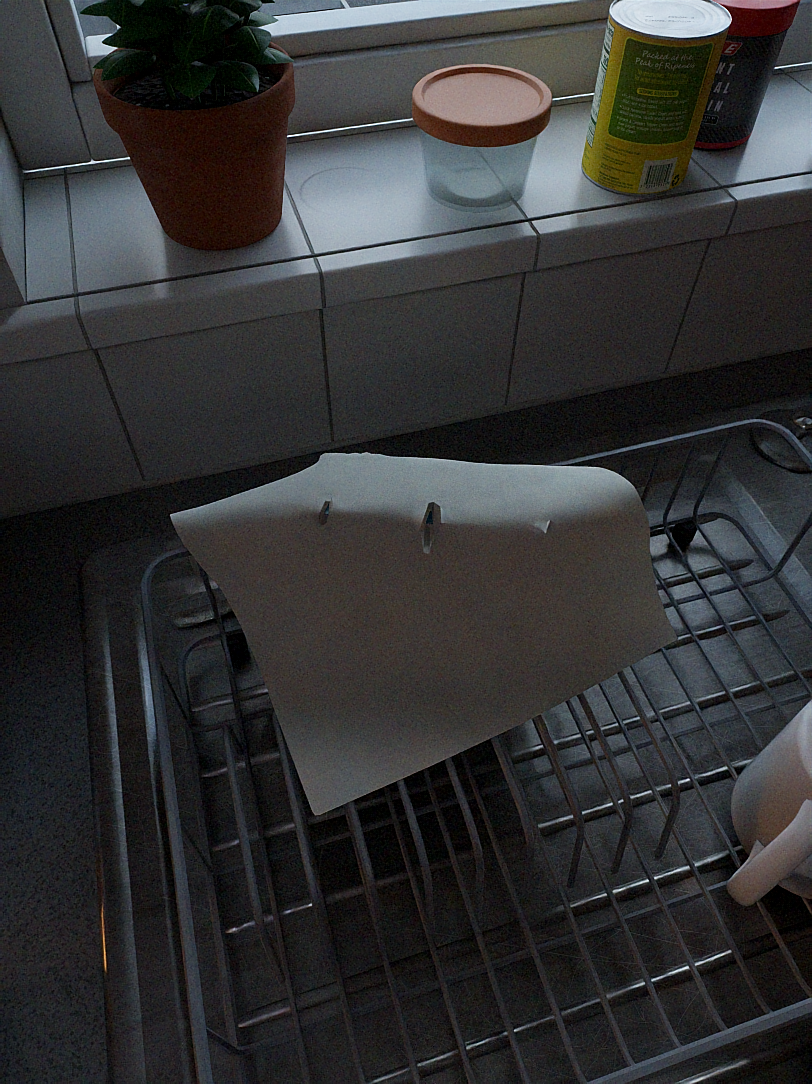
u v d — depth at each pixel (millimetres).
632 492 390
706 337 684
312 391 601
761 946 427
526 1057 398
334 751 399
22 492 594
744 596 543
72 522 601
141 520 602
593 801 477
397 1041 402
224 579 413
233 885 447
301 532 394
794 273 656
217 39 427
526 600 418
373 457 412
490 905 441
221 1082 391
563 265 580
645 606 437
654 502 621
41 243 528
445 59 609
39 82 543
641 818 471
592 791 481
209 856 435
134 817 464
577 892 445
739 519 582
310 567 405
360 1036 403
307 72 588
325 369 589
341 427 639
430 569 400
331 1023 391
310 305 524
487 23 610
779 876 370
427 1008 411
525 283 582
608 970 422
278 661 424
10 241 489
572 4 618
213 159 465
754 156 603
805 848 365
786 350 722
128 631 540
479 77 545
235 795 386
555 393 682
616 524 389
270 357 566
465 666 425
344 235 536
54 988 412
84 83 561
